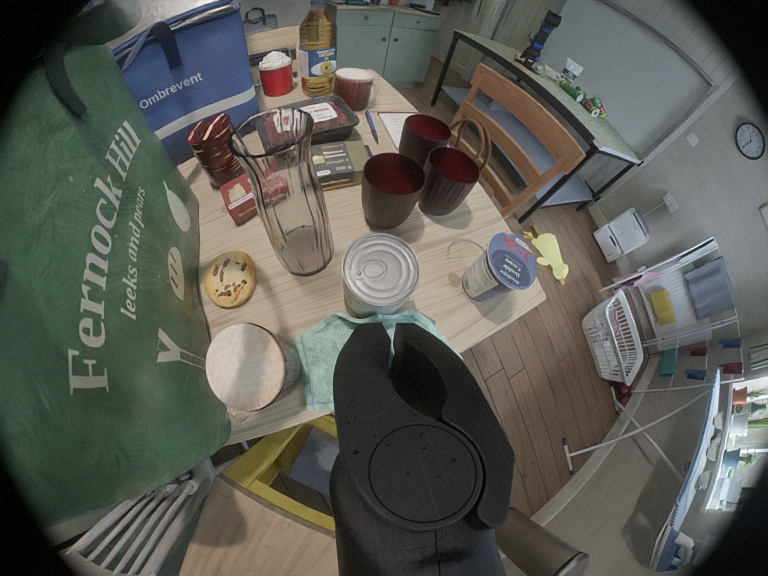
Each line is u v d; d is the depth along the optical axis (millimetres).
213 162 272
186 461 124
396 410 84
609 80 768
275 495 214
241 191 296
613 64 648
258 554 146
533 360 1120
